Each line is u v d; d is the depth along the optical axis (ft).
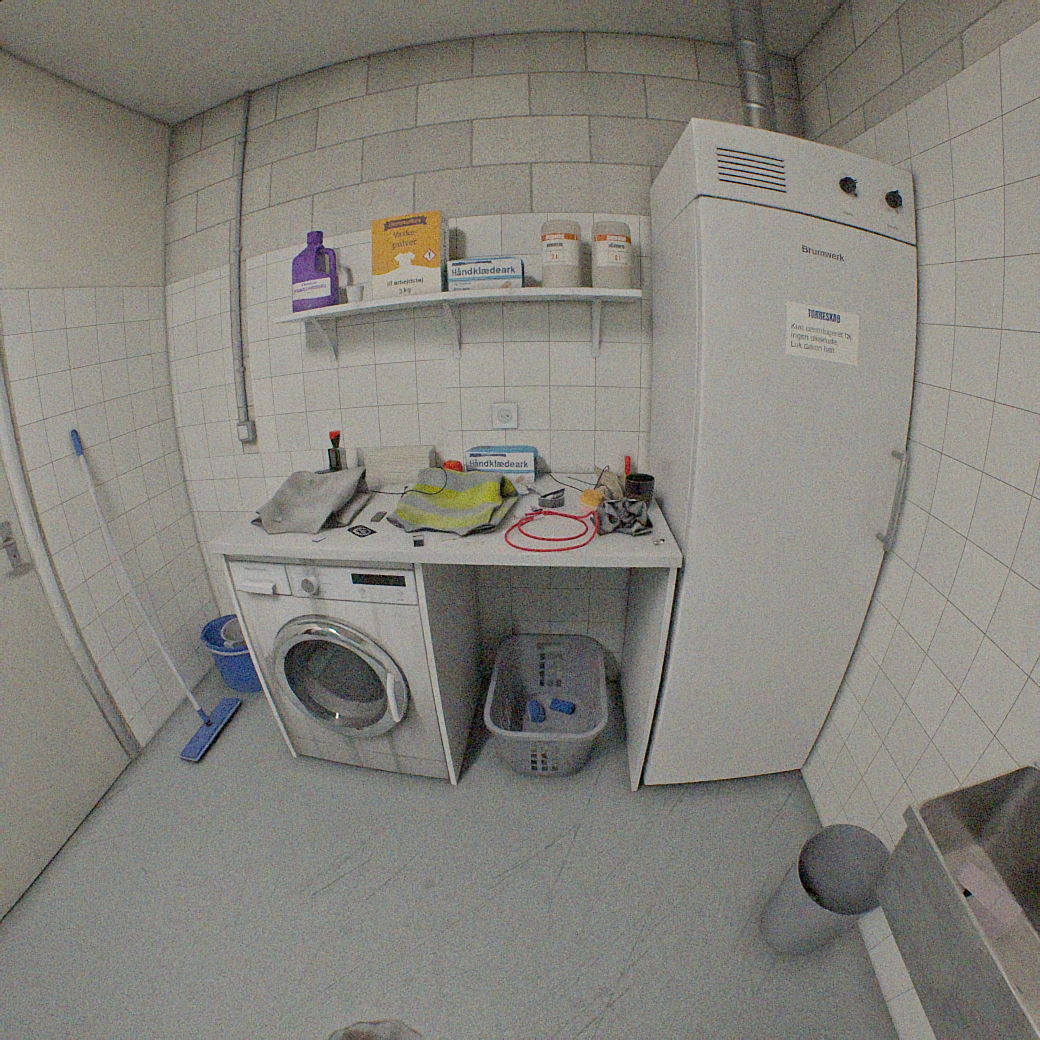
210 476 5.859
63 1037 1.327
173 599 5.629
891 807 2.736
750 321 2.897
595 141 4.045
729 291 2.835
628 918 3.204
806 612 3.696
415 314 4.936
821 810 3.869
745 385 3.071
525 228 4.502
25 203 2.330
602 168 4.174
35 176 2.325
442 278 4.332
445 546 3.692
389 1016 2.250
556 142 4.084
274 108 3.881
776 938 2.586
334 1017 2.156
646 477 4.336
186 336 5.102
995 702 1.899
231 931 2.672
